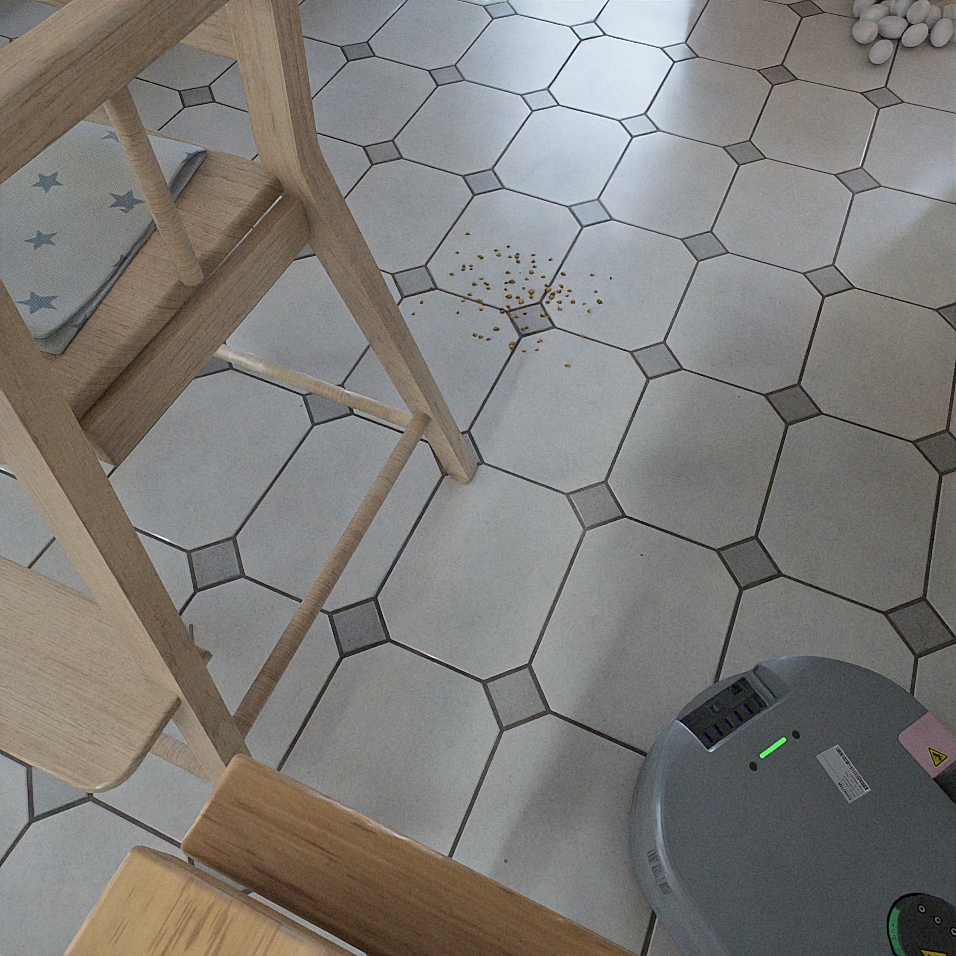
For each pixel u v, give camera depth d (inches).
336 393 41.16
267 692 29.69
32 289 20.27
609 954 8.01
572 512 43.56
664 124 64.11
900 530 43.15
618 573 41.49
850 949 26.88
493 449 45.91
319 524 42.97
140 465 45.02
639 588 41.02
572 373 49.25
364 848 8.51
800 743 30.59
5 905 32.87
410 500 43.89
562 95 66.30
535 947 8.03
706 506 43.87
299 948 6.98
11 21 71.23
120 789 35.33
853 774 29.98
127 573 19.90
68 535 18.83
